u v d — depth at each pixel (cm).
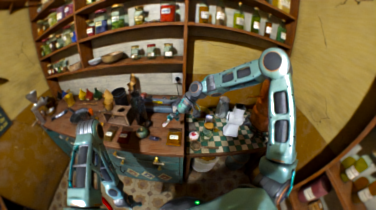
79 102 88.0
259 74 27.8
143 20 58.3
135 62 68.8
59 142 86.1
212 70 90.7
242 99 107.3
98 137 30.1
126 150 56.3
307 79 48.1
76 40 55.6
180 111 52.5
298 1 33.4
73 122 63.5
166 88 99.4
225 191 99.4
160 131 68.5
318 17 25.3
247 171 110.5
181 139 64.4
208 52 81.9
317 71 38.6
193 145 75.8
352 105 16.0
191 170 124.0
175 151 57.5
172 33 72.4
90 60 71.0
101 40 69.7
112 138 58.9
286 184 16.4
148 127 68.5
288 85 19.9
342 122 21.5
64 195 57.3
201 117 96.9
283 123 21.1
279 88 22.0
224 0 55.7
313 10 26.4
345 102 20.3
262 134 77.6
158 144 60.5
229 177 114.0
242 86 38.2
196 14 63.8
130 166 79.6
